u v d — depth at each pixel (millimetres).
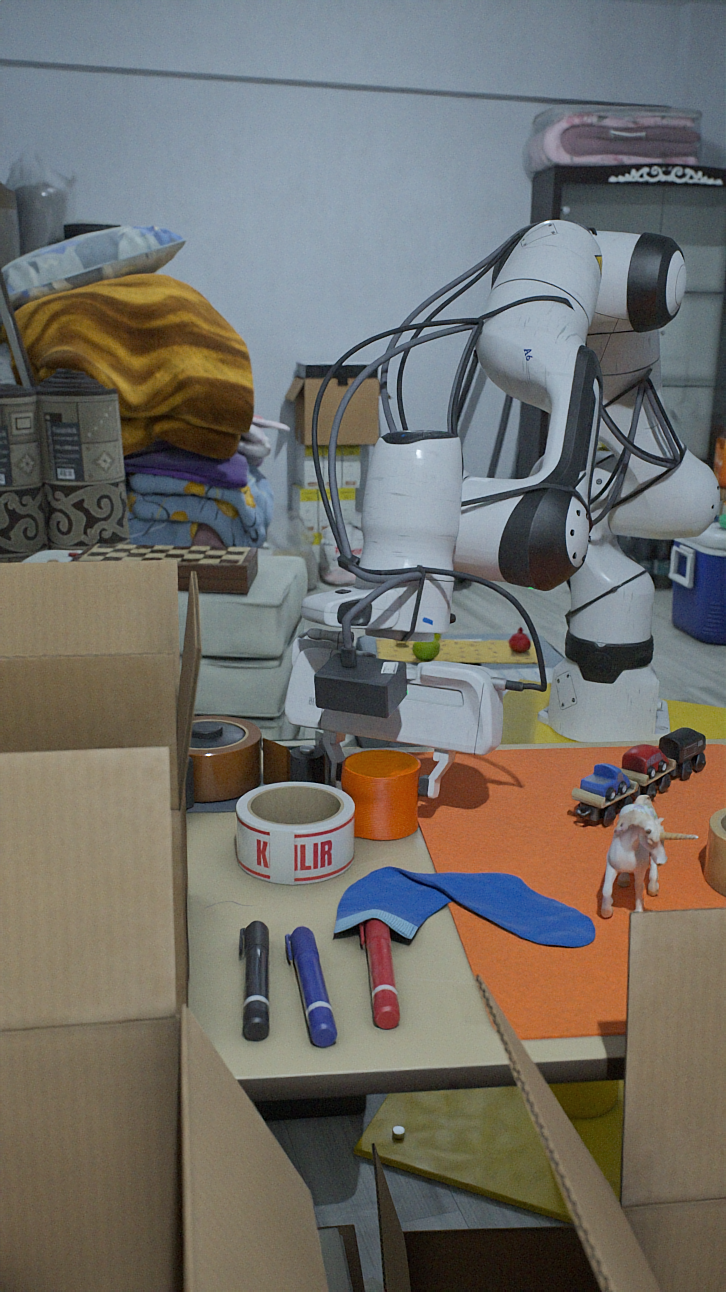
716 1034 678
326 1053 726
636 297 1234
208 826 1040
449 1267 1239
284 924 877
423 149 5070
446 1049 732
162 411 3381
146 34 4581
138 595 864
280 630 2564
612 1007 775
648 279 1223
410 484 986
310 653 1054
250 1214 547
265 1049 729
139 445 3541
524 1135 1700
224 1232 503
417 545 993
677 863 979
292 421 5234
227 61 4691
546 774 1162
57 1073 619
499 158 5175
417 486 985
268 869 938
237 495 3654
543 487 1019
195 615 725
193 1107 549
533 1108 525
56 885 606
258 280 5024
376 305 5199
